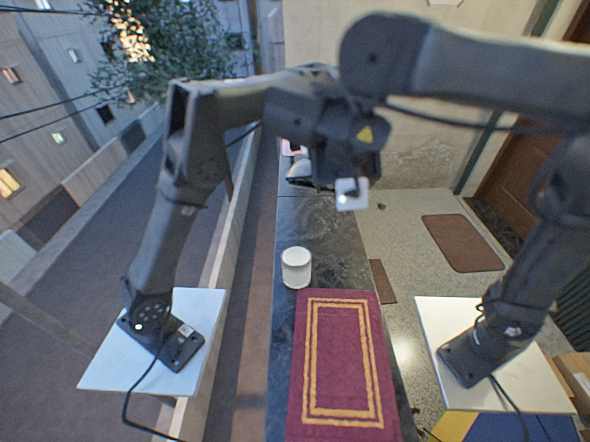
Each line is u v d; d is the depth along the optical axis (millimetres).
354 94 237
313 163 369
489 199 2245
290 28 1549
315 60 1673
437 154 2192
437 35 189
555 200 262
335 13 1507
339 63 228
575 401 1147
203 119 298
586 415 1109
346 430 399
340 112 263
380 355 481
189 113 291
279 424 408
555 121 207
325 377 454
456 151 2178
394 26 199
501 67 191
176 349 461
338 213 792
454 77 203
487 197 2268
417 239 1955
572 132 198
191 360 465
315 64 416
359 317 537
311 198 850
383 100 242
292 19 1519
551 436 680
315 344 497
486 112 1952
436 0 1479
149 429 465
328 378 453
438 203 2280
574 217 243
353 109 238
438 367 453
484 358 450
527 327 369
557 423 732
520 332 381
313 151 368
